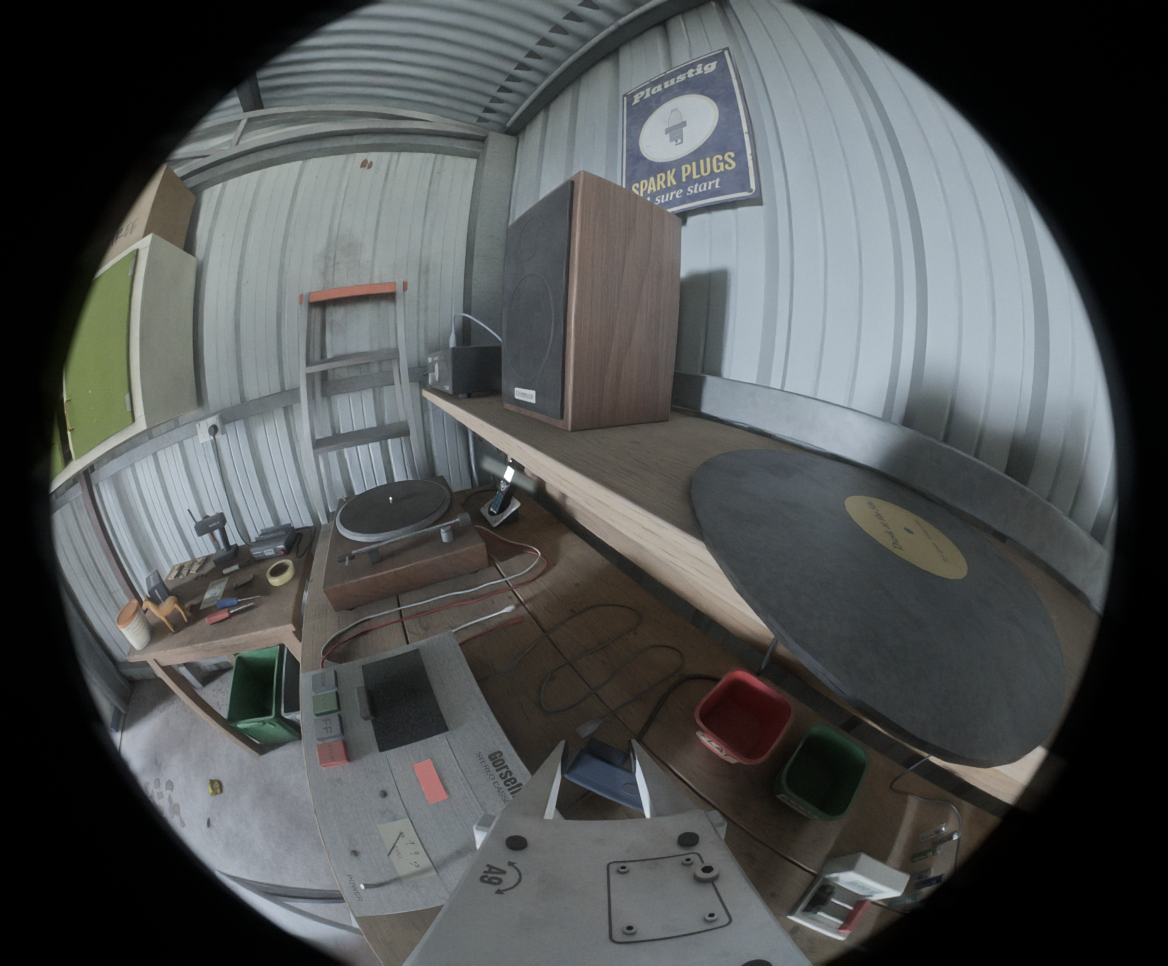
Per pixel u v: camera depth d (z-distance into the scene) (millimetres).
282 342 626
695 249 372
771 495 146
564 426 264
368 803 118
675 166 298
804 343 296
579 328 224
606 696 348
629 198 191
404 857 81
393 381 900
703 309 404
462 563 529
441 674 278
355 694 222
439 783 162
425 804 138
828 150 121
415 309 889
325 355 756
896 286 165
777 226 267
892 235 134
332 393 772
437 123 439
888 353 206
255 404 584
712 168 257
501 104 453
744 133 181
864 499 147
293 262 504
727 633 502
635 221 206
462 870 87
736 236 310
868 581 77
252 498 698
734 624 409
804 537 107
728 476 169
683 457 211
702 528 115
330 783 118
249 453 651
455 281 928
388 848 84
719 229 324
